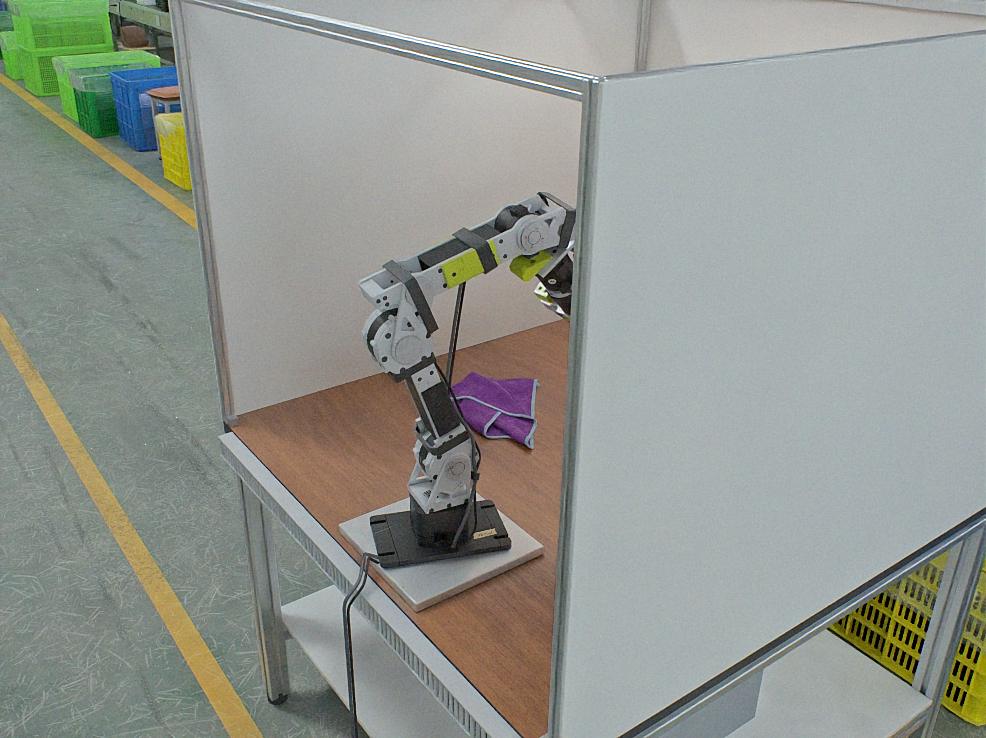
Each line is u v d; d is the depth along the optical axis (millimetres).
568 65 2086
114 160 6589
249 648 2365
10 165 6445
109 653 2343
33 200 5729
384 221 1953
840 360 1176
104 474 3059
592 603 1052
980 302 1348
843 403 1221
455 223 2063
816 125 974
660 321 941
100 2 8578
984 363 1433
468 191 2052
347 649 1460
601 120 798
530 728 1206
